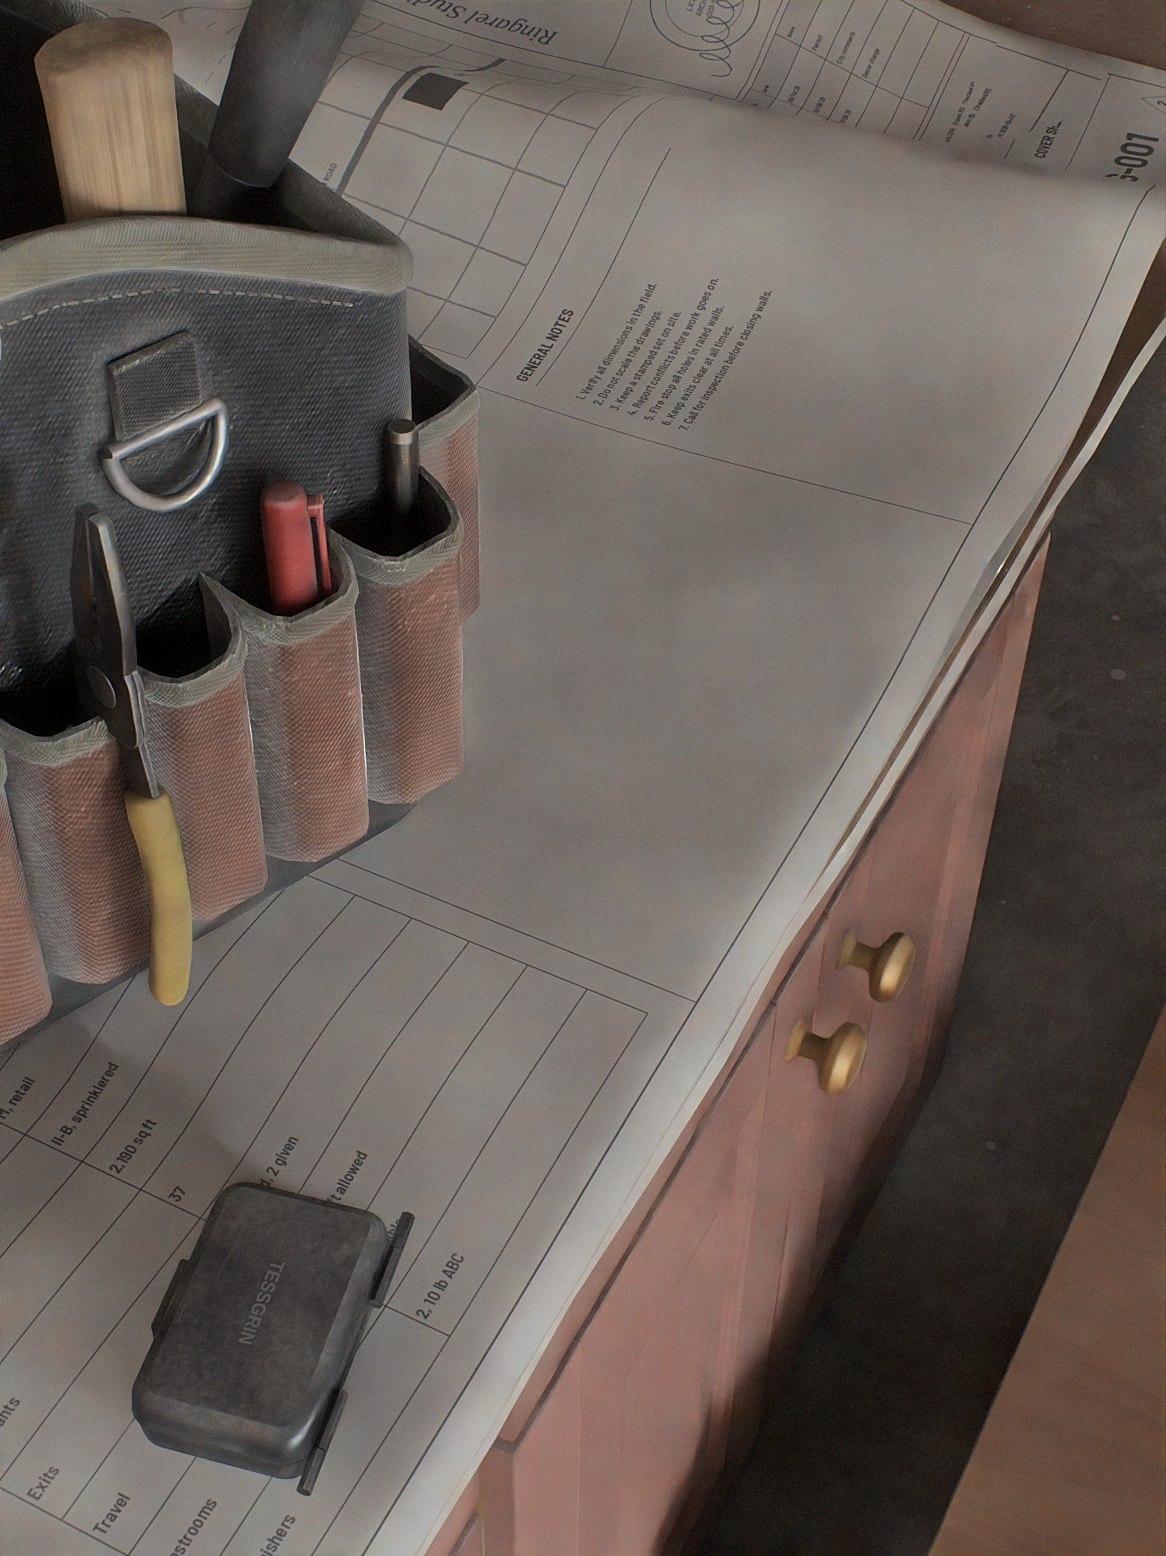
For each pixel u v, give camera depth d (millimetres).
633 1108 740
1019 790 1945
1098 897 1867
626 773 837
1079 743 1983
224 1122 735
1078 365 969
